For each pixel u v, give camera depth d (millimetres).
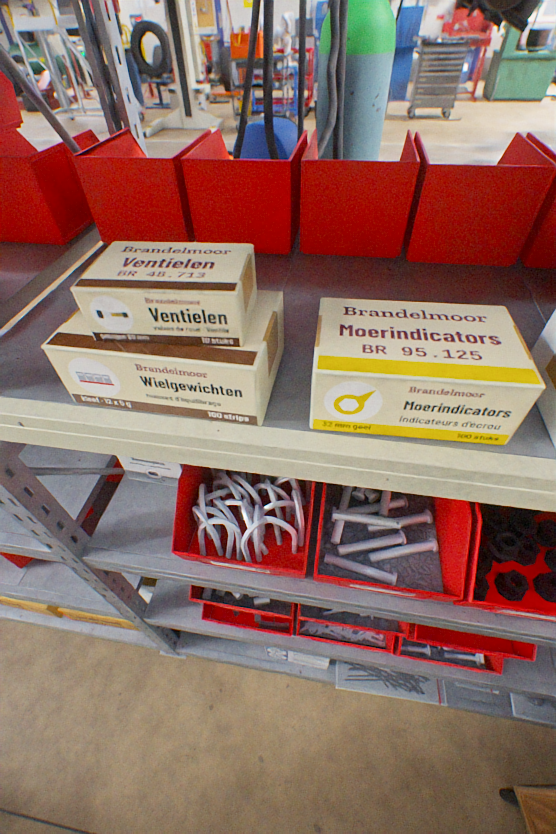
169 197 546
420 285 513
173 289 281
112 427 354
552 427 328
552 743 1088
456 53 6067
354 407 315
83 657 1260
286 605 810
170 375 318
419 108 6630
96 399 362
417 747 1089
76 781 1058
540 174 454
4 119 660
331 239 557
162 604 962
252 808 1014
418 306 349
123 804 1025
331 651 883
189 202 547
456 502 585
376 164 480
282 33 6048
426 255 543
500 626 572
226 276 293
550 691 823
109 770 1072
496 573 616
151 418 358
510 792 991
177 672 1226
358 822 993
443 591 599
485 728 1114
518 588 574
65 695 1191
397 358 299
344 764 1069
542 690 825
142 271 302
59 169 592
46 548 672
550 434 330
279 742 1104
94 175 542
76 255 636
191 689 1194
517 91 7502
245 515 592
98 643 1287
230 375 305
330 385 300
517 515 654
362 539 660
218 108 7936
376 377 289
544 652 872
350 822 993
